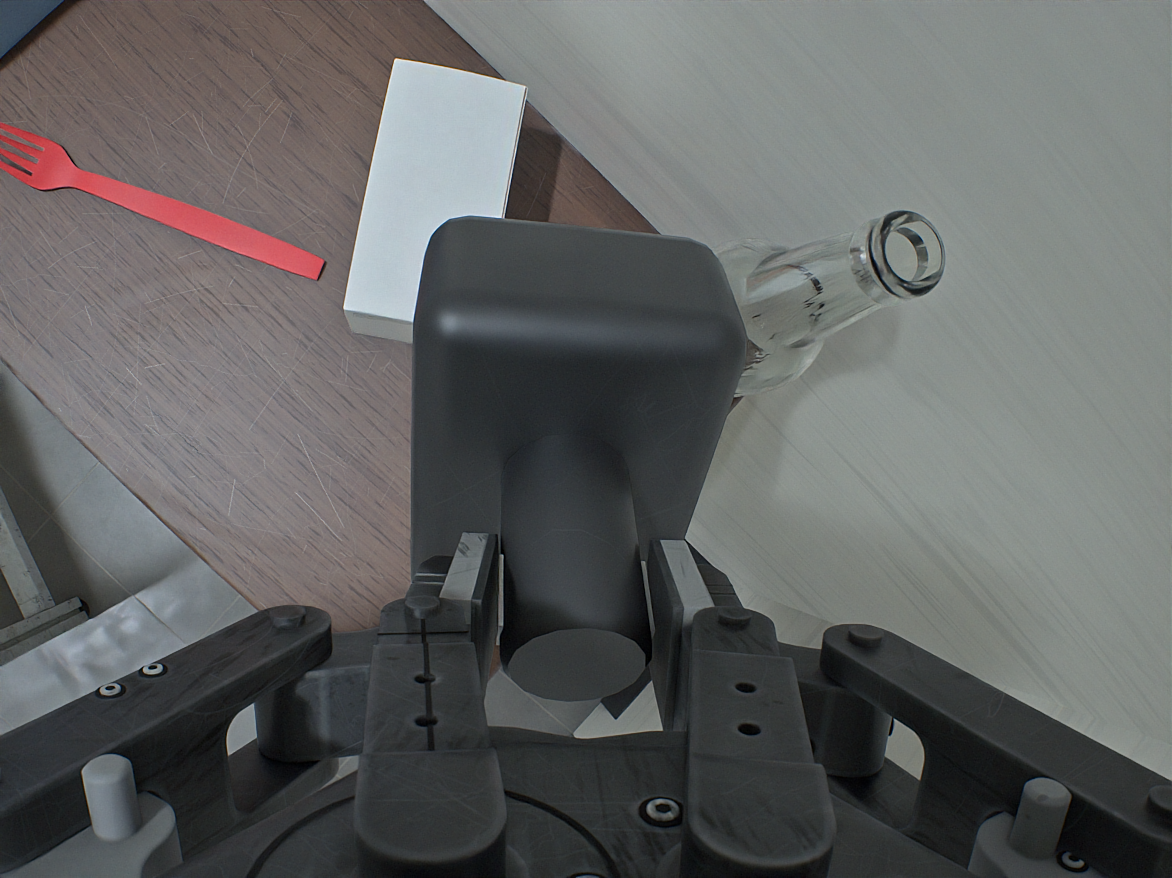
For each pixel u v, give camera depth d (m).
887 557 0.662
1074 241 0.263
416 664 0.092
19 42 0.413
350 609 0.452
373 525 0.455
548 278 0.158
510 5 0.410
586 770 0.084
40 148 0.417
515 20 0.419
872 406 0.476
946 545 0.552
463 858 0.058
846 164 0.324
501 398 0.159
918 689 0.101
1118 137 0.217
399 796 0.064
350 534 0.452
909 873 0.068
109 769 0.075
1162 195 0.220
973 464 0.438
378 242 0.384
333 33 0.454
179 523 0.432
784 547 0.884
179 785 0.087
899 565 0.656
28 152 0.404
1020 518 0.443
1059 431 0.353
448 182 0.391
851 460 0.562
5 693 1.154
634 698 1.271
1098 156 0.228
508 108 0.398
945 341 0.369
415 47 0.464
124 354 0.427
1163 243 0.233
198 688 0.092
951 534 0.532
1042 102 0.229
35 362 0.416
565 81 0.435
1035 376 0.337
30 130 0.416
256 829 0.071
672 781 0.082
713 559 1.254
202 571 1.229
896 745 0.745
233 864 0.065
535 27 0.411
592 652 0.139
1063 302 0.290
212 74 0.439
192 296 0.436
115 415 0.426
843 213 0.352
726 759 0.072
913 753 0.718
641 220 0.492
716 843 0.060
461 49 0.470
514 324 0.151
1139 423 0.306
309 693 0.109
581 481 0.157
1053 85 0.221
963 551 0.538
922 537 0.573
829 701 0.112
